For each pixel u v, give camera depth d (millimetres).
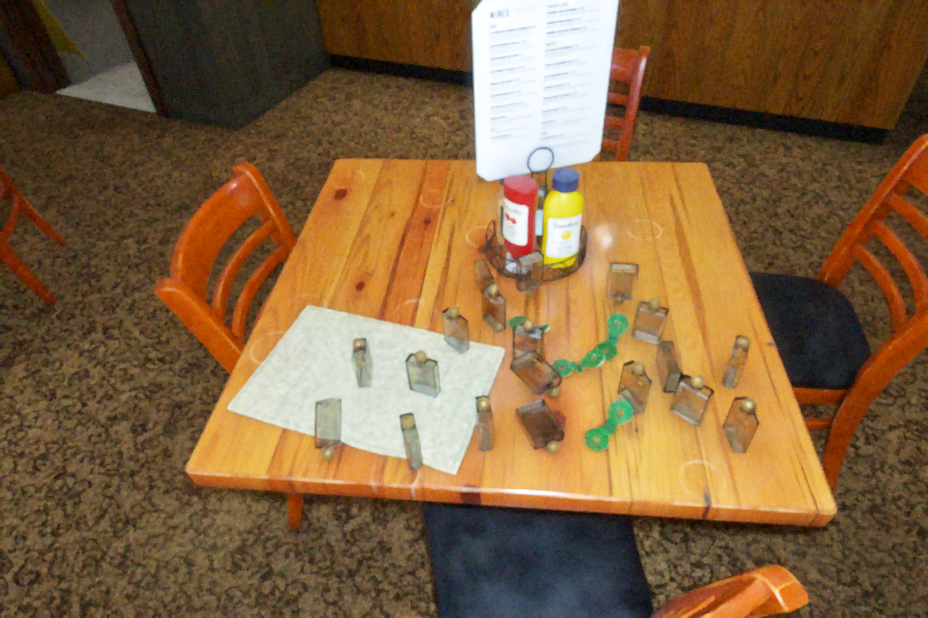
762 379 954
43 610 1481
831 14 2647
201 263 1176
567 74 983
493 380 970
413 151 3071
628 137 1824
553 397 945
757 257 2350
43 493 1719
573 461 860
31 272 2229
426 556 1540
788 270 2287
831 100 2861
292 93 3639
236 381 996
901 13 2547
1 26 3574
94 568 1553
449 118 3323
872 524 1554
